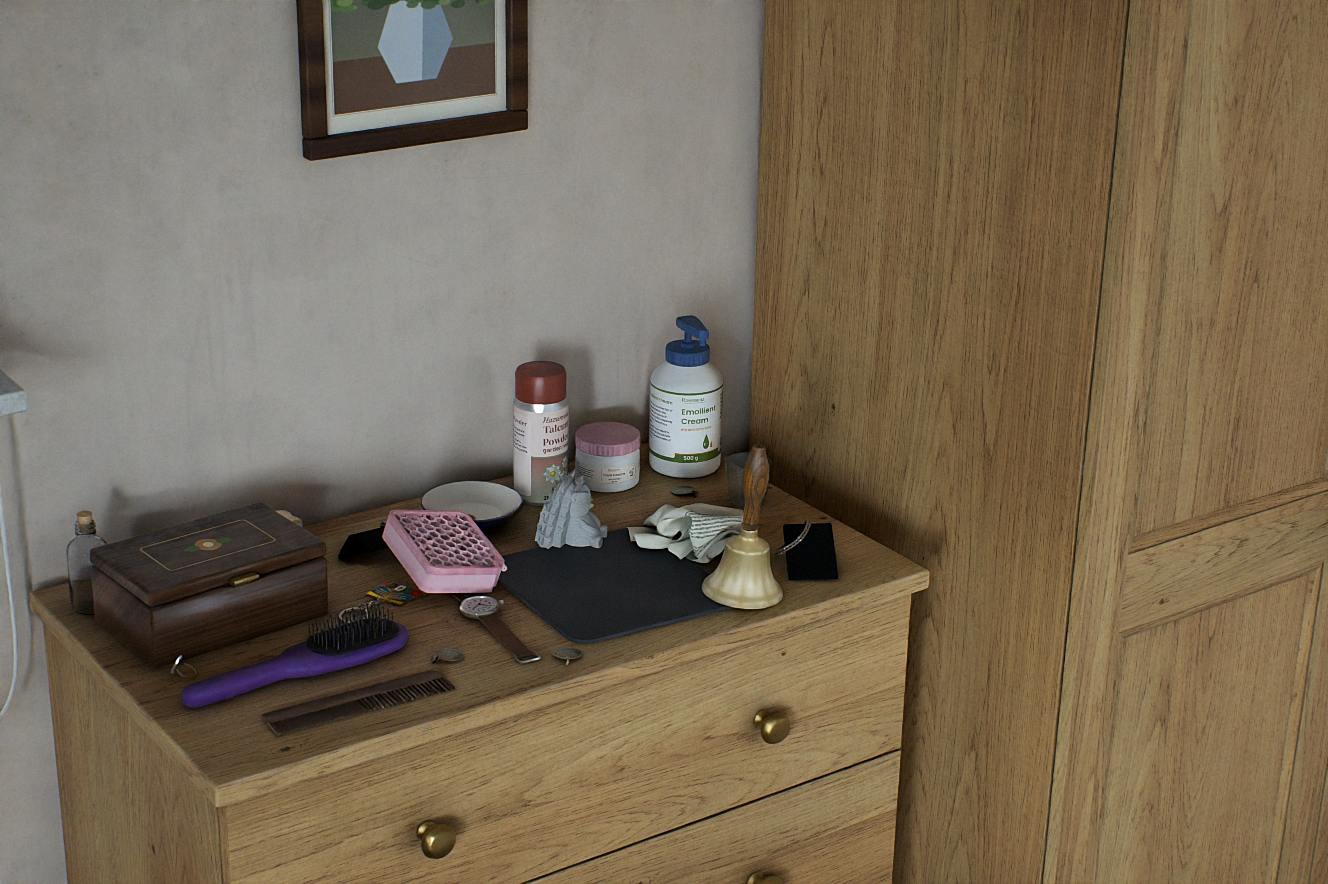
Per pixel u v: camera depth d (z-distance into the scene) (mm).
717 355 2654
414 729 1970
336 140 2245
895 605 2297
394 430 2422
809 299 2541
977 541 2381
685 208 2554
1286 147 2230
